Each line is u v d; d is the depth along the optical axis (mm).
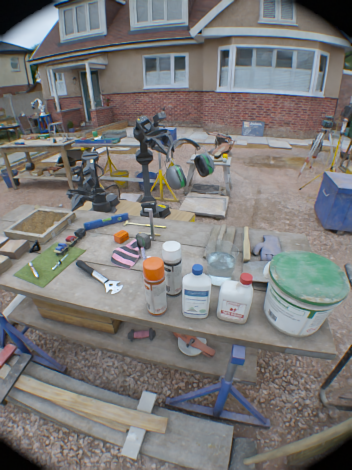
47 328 1304
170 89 8353
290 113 6694
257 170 4512
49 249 1093
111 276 937
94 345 1226
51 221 1291
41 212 1353
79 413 1037
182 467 947
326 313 611
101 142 3153
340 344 1446
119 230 1232
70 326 1320
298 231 2635
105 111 8854
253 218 2899
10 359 1275
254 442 943
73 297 845
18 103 10081
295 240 1123
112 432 985
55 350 1477
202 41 6907
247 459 838
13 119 9670
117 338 1256
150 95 8657
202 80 7927
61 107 9732
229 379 860
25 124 7203
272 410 1152
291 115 6716
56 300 841
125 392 1263
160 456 903
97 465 944
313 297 583
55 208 1477
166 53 7719
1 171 4420
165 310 778
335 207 2382
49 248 1100
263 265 922
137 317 768
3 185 4212
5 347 1303
